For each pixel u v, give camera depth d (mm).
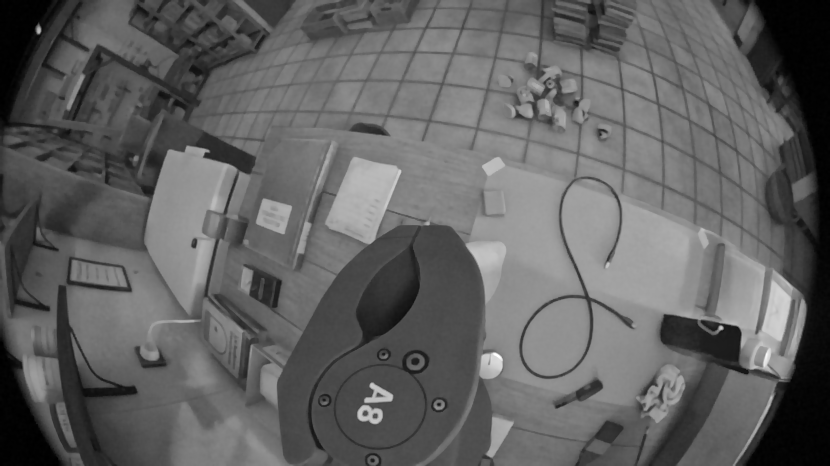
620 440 259
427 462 52
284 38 2281
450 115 1408
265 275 560
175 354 530
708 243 263
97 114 1605
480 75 1390
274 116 1964
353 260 118
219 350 522
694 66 804
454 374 67
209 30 1987
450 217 464
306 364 76
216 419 405
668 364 255
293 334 534
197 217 682
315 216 565
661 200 917
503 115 1302
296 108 1876
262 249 575
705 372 202
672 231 307
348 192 531
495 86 1346
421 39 1595
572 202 392
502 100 1318
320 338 84
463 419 57
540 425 334
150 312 623
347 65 1781
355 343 81
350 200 526
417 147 511
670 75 913
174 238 738
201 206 682
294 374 73
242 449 360
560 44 1239
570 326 358
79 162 771
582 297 355
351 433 56
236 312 576
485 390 71
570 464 285
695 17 710
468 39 1467
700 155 810
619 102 1065
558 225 395
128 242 915
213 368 586
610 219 362
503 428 342
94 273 511
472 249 236
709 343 148
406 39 1641
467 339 75
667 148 922
